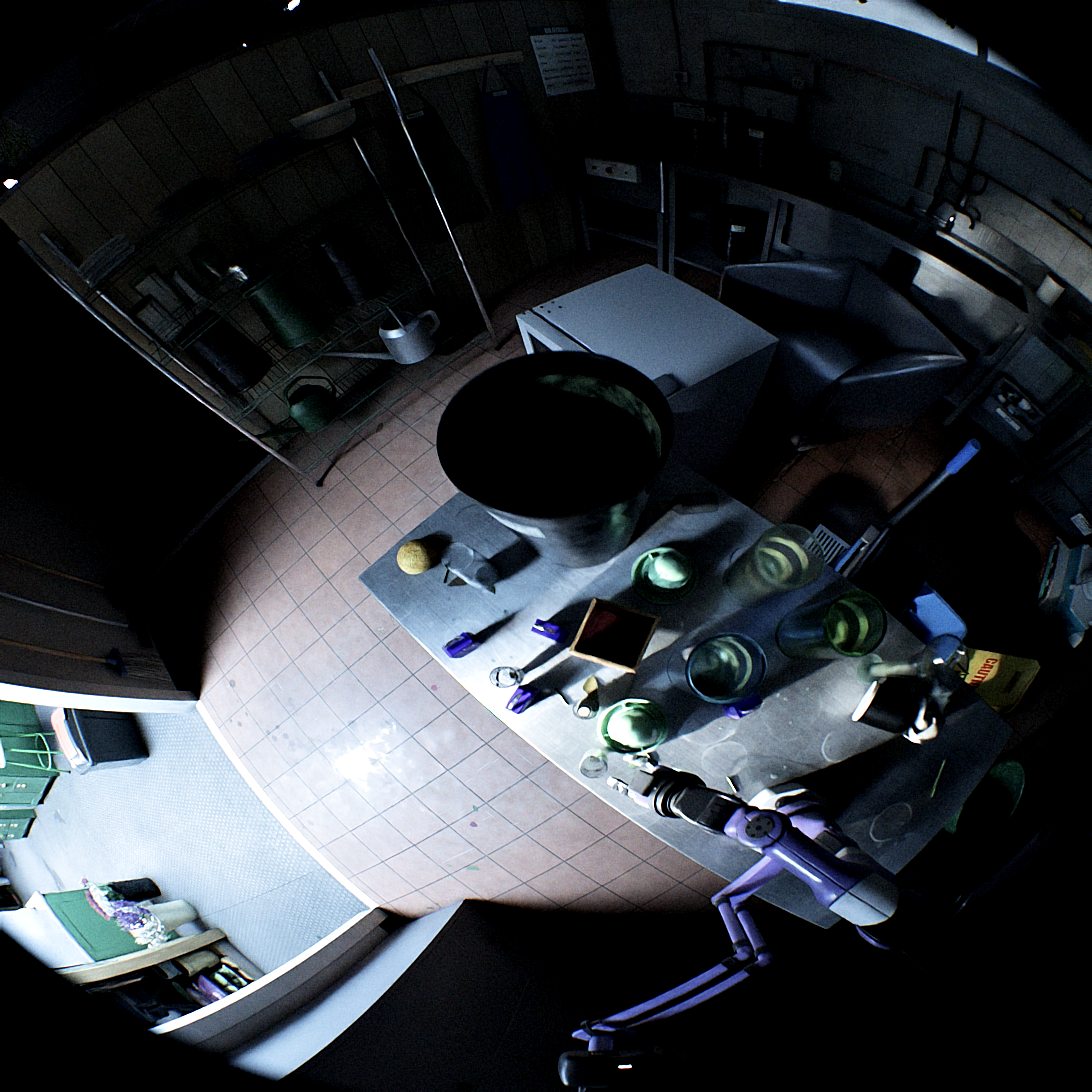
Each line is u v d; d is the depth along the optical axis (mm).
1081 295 589
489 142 1423
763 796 509
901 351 1121
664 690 646
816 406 1142
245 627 1764
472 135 1385
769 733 577
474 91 1143
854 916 139
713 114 1126
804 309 1315
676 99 1340
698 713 618
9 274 1797
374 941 861
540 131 1538
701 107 1315
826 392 1059
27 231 484
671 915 945
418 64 878
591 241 2422
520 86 1209
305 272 1533
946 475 674
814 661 612
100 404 2980
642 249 2424
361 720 1507
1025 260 766
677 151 1739
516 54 988
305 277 1554
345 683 1583
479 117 1302
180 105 517
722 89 1114
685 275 2244
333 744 1476
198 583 1919
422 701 1510
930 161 759
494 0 604
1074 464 905
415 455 1978
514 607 750
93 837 1249
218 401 1701
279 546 1911
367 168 1254
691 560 706
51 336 2173
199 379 1513
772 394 1362
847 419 1159
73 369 2597
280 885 1159
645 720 557
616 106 1541
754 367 968
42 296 1882
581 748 627
